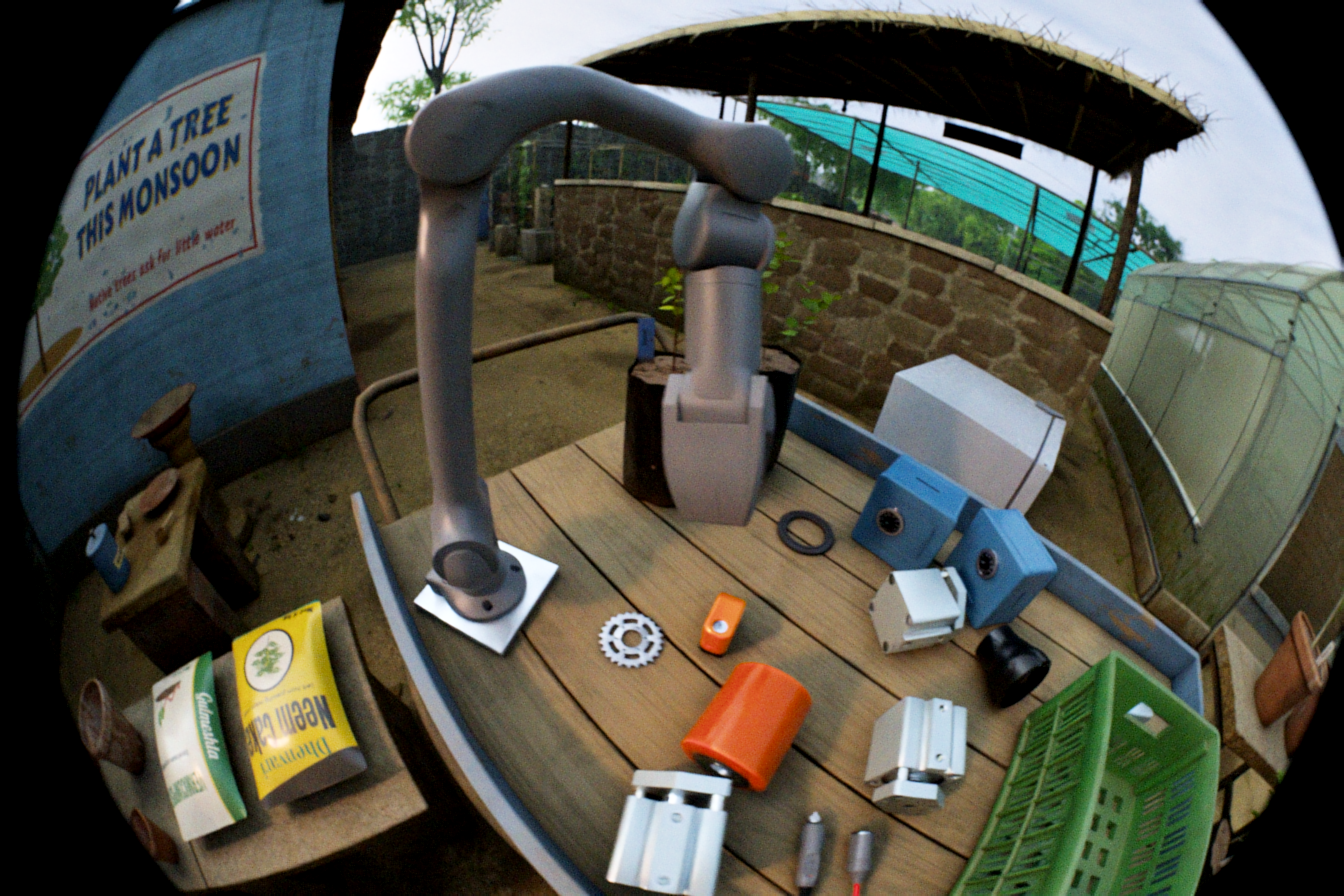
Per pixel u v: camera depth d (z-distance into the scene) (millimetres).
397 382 585
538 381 2436
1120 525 1893
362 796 351
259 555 1059
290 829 227
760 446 318
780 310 2623
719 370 322
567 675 383
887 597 452
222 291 948
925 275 1874
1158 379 1997
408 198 5833
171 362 808
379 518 1402
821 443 783
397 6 977
